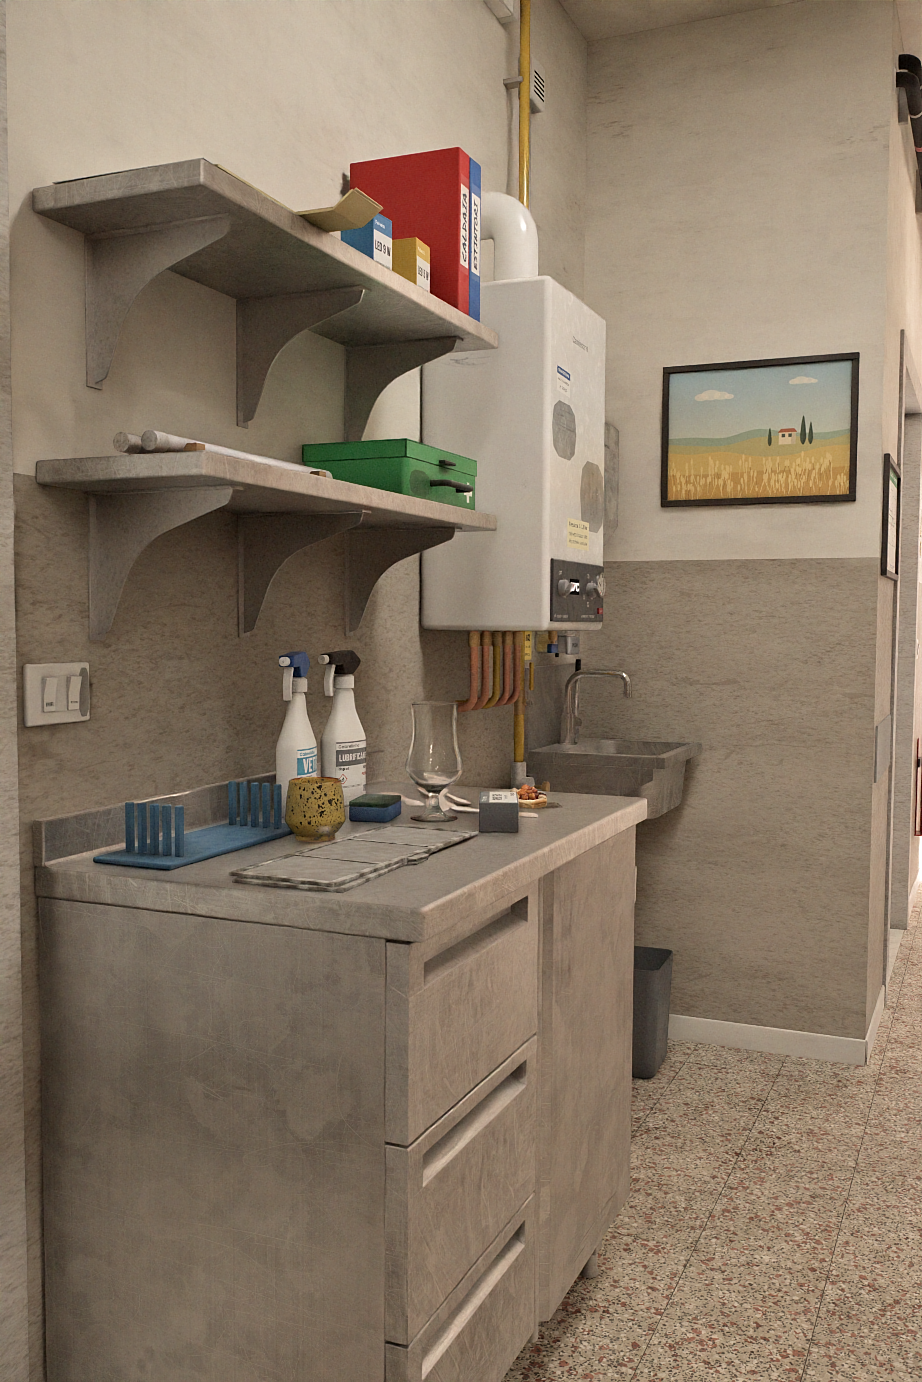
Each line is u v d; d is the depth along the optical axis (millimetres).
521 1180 1727
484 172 2869
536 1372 1982
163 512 1616
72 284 1611
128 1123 1536
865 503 3299
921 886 5704
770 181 3350
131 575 1740
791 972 3447
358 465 2045
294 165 2104
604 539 3487
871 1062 3400
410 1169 1387
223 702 1959
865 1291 2229
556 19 3290
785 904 3443
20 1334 1564
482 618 2554
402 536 2269
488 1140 1605
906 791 4851
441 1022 1453
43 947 1576
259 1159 1459
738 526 3437
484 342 2241
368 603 2403
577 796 2235
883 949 3890
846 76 3257
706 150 3415
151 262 1602
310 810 1737
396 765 2538
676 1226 2467
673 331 3480
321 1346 1439
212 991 1473
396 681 2526
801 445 3350
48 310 1572
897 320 3651
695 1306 2177
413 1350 1408
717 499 3440
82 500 1642
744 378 3401
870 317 3267
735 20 3363
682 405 3474
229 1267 1486
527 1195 1752
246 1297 1478
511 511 2515
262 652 2059
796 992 3445
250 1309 1477
